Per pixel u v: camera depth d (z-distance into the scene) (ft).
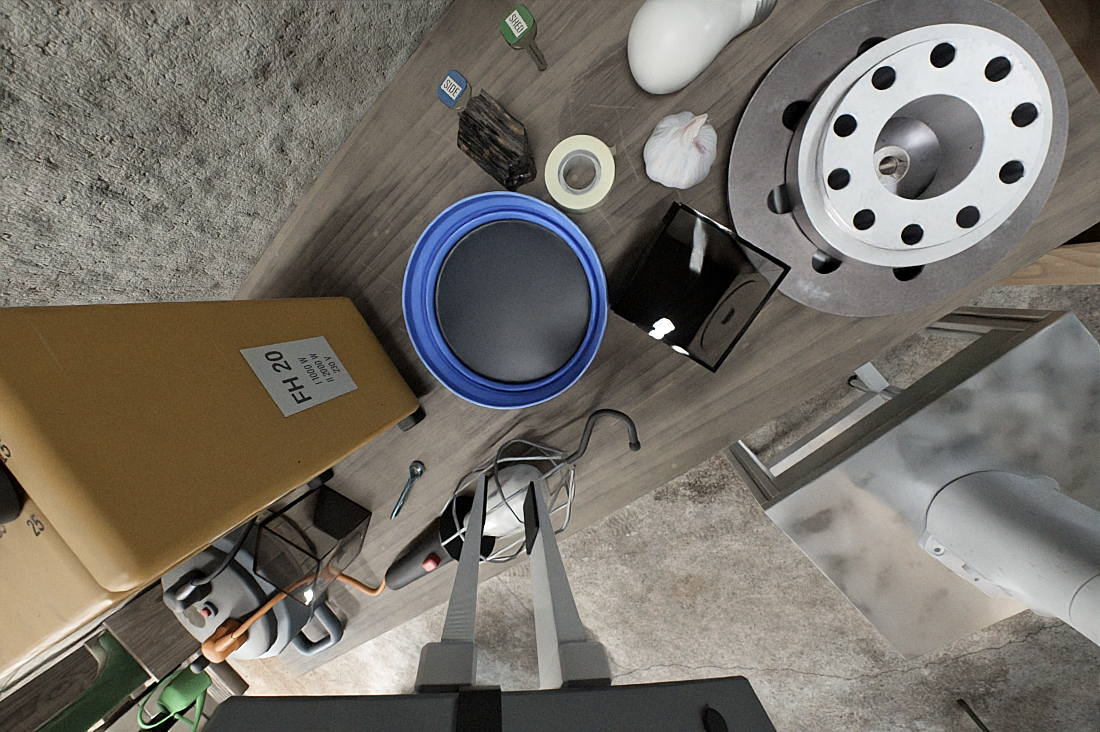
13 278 0.654
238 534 1.185
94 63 0.501
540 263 0.890
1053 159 0.595
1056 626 3.379
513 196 0.787
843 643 3.920
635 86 0.769
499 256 0.906
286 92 0.733
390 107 0.890
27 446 0.341
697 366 0.882
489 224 0.900
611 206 0.838
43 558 0.371
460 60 0.830
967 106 0.545
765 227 0.717
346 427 0.709
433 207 0.928
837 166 0.598
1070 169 0.640
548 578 0.396
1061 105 0.576
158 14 0.506
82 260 0.720
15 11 0.415
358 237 0.992
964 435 1.335
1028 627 3.441
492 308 0.938
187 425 0.471
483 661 5.199
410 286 0.904
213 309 0.590
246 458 0.515
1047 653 3.459
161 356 0.485
